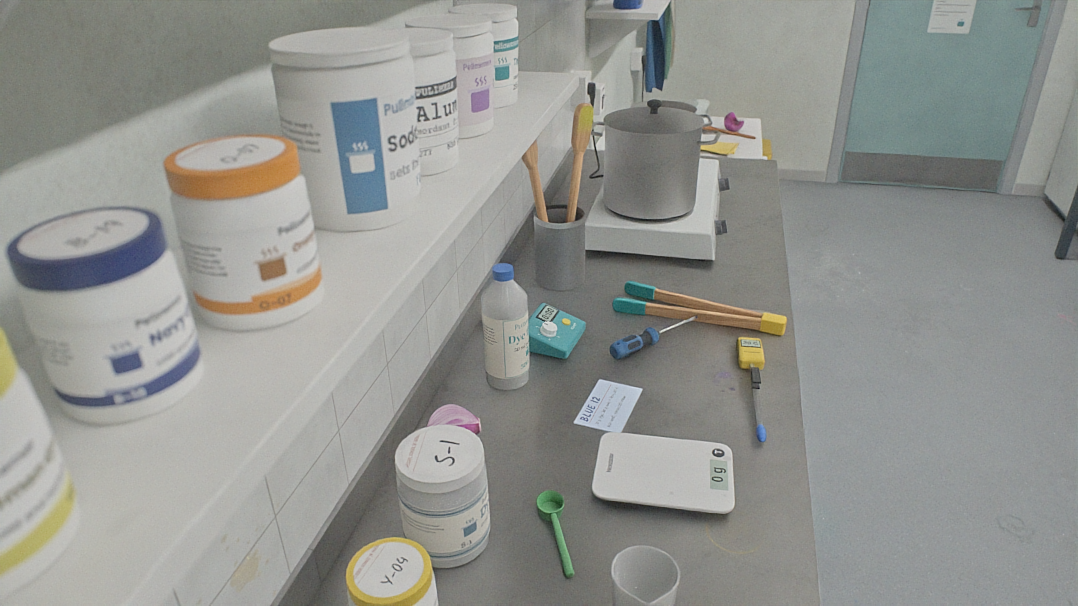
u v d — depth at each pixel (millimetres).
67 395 410
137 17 559
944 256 3676
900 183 4499
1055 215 4090
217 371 462
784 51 4311
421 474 875
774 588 892
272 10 724
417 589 763
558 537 950
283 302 502
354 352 500
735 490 1038
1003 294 3332
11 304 480
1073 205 3495
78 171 521
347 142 602
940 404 2650
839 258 3681
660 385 1258
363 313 521
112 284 388
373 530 988
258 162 467
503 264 1194
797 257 3701
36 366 472
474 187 732
